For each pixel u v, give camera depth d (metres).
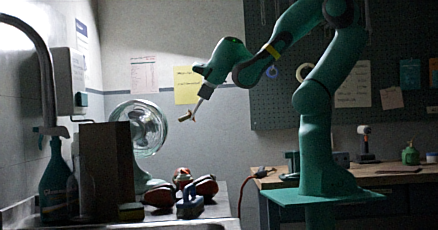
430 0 2.767
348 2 1.697
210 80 1.928
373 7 2.767
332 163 1.802
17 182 1.512
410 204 2.174
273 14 2.767
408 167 2.269
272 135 2.792
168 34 2.792
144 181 1.908
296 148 2.792
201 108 2.792
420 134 2.791
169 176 2.792
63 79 1.767
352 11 1.711
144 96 2.792
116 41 2.792
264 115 2.768
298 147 2.792
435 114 2.767
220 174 2.792
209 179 1.644
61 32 2.054
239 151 2.792
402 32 2.767
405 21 2.767
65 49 1.767
